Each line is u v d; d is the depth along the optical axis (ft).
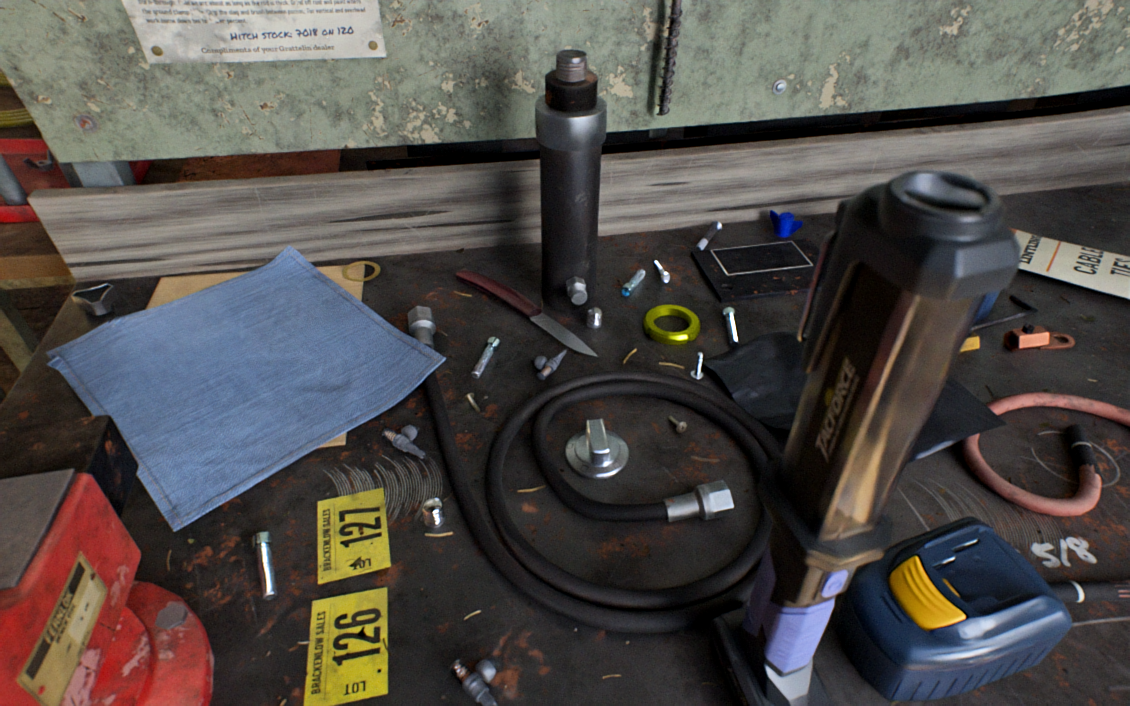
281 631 1.595
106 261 2.563
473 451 2.007
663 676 1.532
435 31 2.378
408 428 2.013
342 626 1.604
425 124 2.563
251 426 2.042
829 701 1.413
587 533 1.803
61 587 1.318
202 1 2.188
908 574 1.456
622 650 1.574
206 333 2.360
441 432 2.005
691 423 2.110
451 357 2.317
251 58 2.308
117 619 1.490
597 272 2.728
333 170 3.367
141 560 1.729
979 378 2.296
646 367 2.302
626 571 1.723
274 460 1.950
